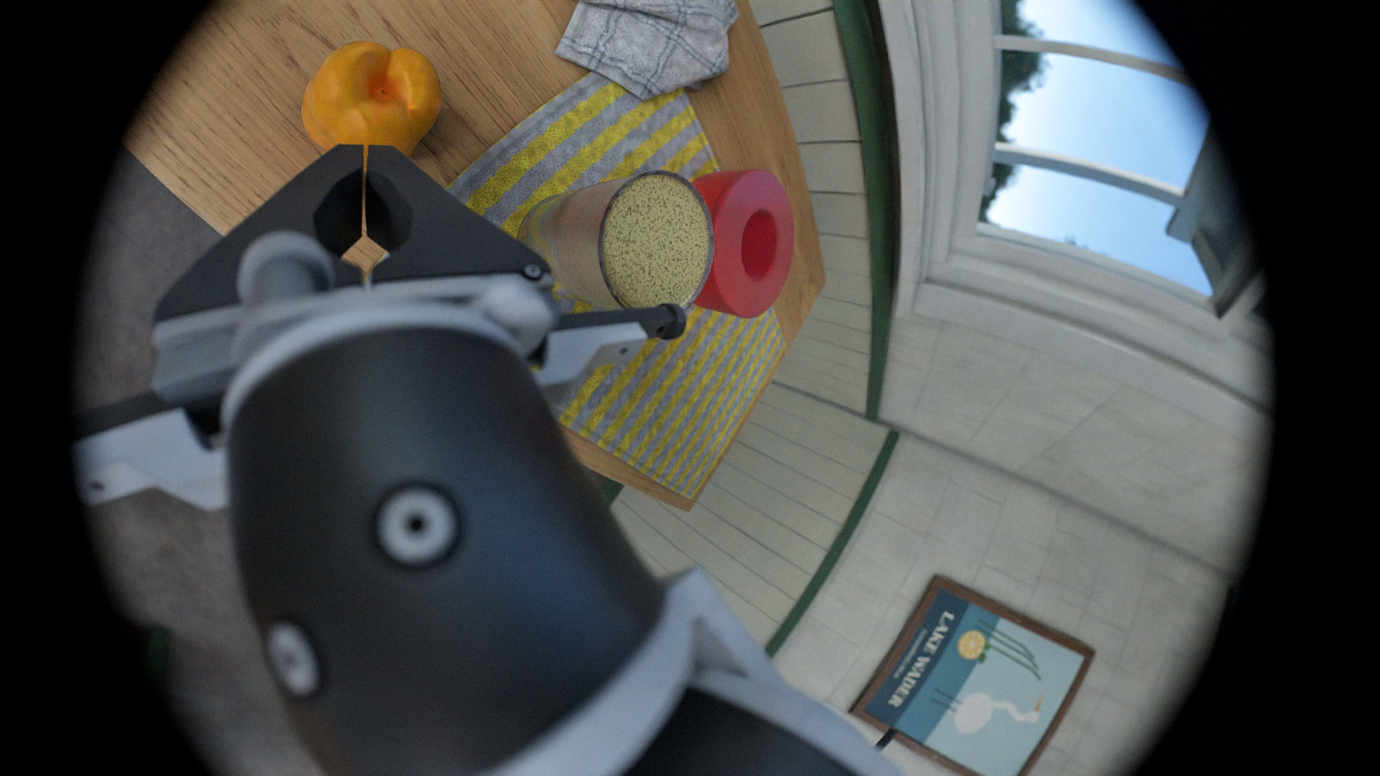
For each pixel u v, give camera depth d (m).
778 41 0.304
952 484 0.857
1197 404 0.173
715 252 0.262
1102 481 0.468
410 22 0.094
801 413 1.237
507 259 0.071
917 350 0.683
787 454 1.184
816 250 0.534
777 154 0.368
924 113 0.289
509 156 0.172
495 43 0.132
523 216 0.195
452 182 0.155
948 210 0.392
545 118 0.176
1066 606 0.486
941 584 0.721
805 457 1.146
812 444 1.157
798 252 0.487
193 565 0.329
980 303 0.452
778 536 1.050
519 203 0.190
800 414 1.237
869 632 0.768
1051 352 0.397
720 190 0.253
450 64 0.123
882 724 0.585
